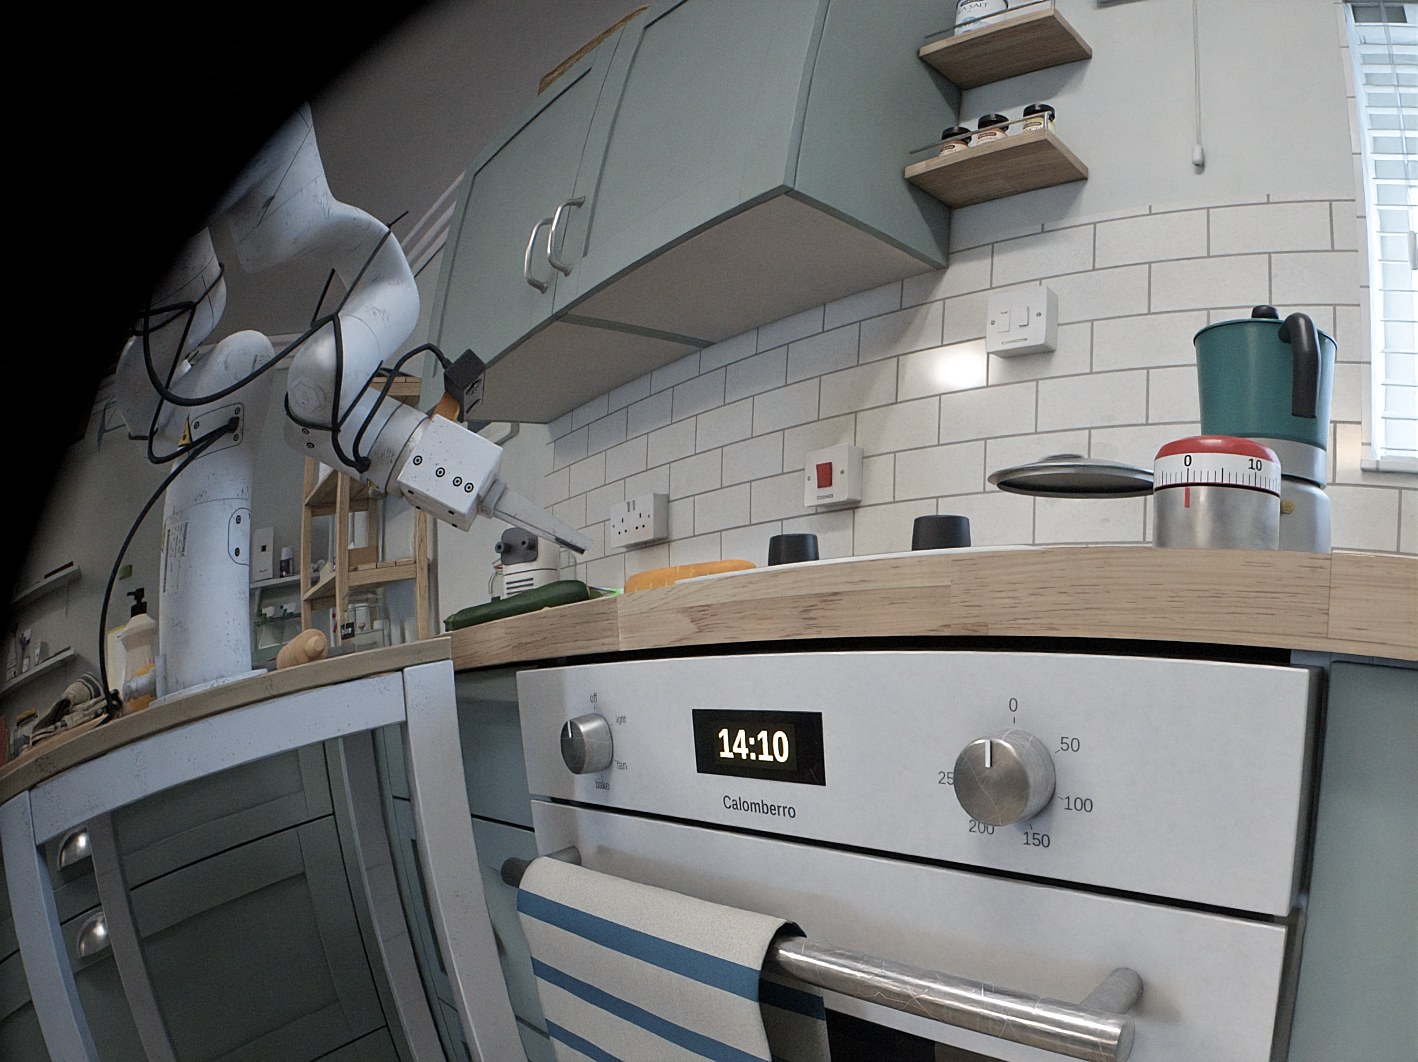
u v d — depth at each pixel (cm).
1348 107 60.1
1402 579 26.8
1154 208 74.6
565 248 73.1
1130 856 34.7
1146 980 36.3
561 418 126.2
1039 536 95.4
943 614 35.1
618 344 95.7
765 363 103.1
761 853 44.4
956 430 94.9
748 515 113.0
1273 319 36.7
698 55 55.8
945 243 84.8
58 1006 15.9
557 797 53.2
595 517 128.8
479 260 83.1
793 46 51.2
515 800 60.7
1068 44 64.1
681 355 107.6
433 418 39.9
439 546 160.9
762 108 55.8
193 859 52.7
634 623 44.1
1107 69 67.8
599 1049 47.1
